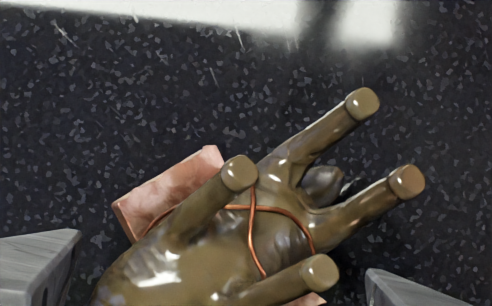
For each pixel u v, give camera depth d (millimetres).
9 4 254
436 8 249
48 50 253
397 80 248
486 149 246
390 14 249
